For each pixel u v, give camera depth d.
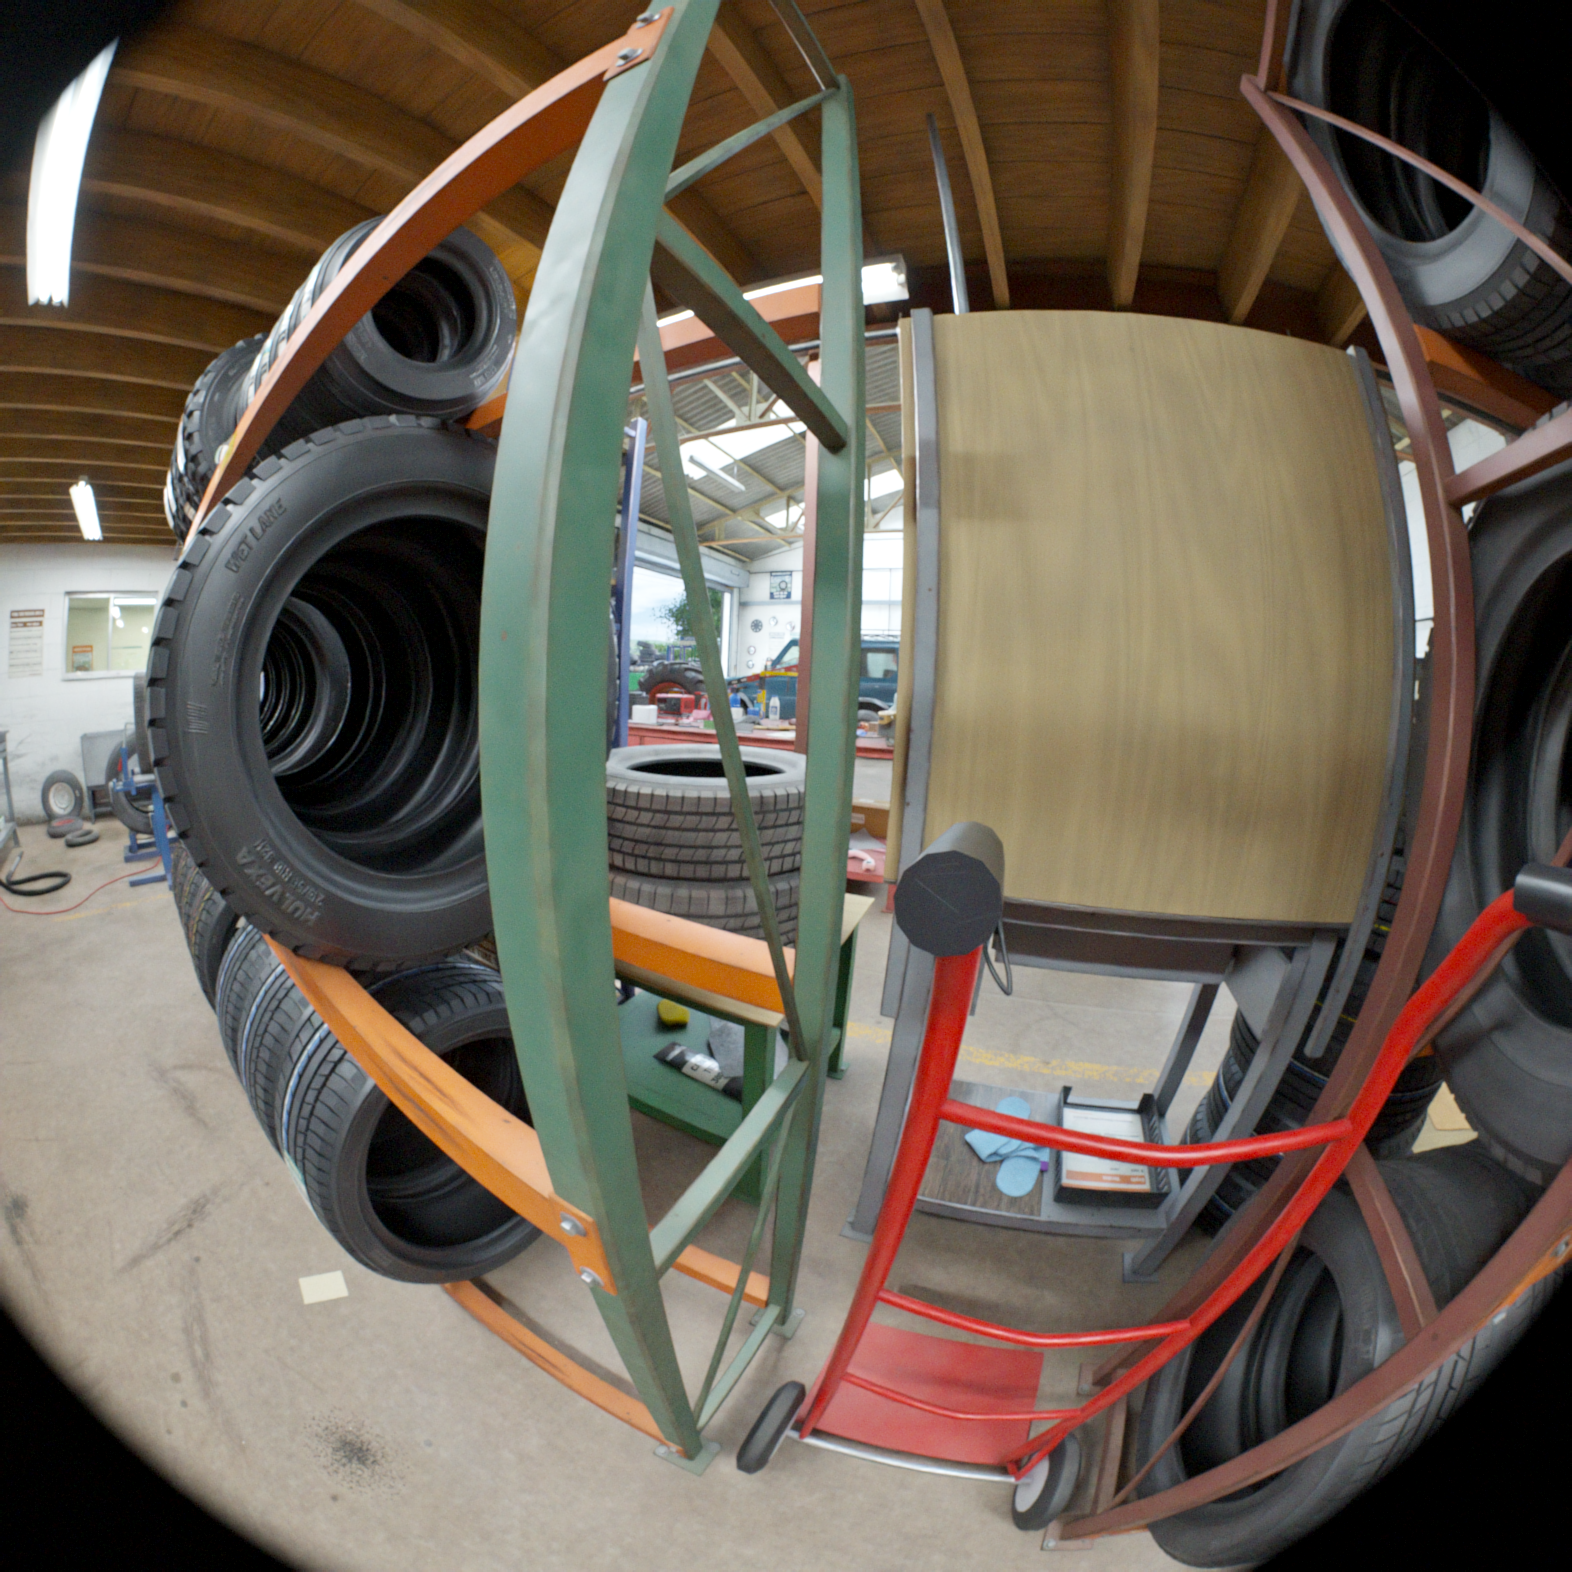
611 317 0.172
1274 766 0.507
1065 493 0.600
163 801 0.272
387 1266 0.408
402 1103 0.308
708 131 0.796
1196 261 0.904
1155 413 0.526
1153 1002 1.689
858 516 0.482
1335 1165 0.158
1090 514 0.590
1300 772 0.488
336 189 0.644
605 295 0.165
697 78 0.607
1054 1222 0.689
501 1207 0.759
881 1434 0.365
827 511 0.480
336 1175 0.398
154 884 1.686
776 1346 0.580
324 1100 0.447
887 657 11.715
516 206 0.917
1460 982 0.113
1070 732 0.631
